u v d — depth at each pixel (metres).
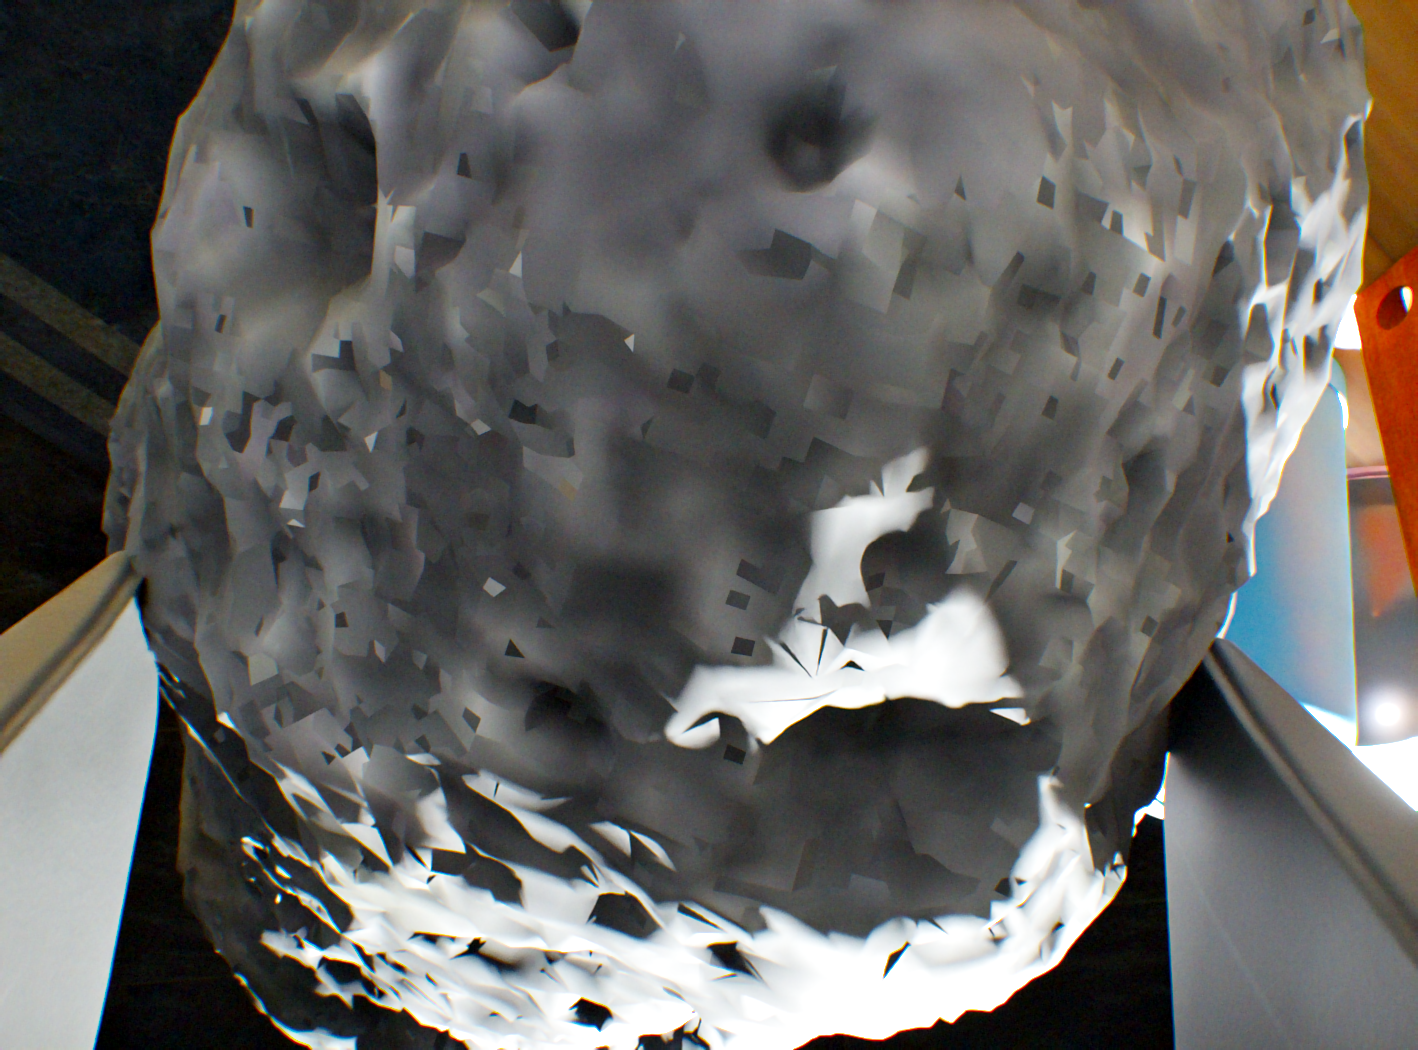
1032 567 0.114
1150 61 0.120
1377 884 0.116
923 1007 0.135
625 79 0.108
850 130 0.106
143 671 0.145
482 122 0.111
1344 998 0.117
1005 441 0.109
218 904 0.232
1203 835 0.141
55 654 0.128
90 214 1.560
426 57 0.116
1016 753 0.122
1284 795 0.127
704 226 0.104
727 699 0.114
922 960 0.128
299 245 0.126
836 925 0.123
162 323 0.135
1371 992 0.113
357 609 0.121
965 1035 2.402
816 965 0.125
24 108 1.491
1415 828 0.122
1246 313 0.121
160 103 1.487
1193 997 0.141
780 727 0.115
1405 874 0.116
